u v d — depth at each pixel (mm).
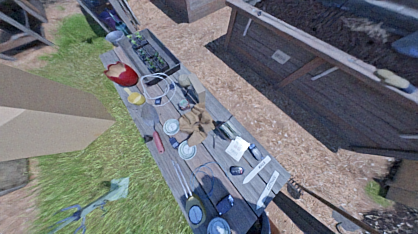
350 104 781
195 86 348
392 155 751
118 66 511
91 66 1412
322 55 683
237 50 1341
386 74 563
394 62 770
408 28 854
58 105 717
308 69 827
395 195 785
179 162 404
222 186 370
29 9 1695
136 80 537
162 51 655
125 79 478
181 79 478
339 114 880
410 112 592
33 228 763
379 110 683
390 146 751
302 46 736
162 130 456
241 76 1314
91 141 1009
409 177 810
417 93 536
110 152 959
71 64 1433
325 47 686
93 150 983
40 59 1499
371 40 782
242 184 372
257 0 1120
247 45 1172
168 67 554
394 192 799
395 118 650
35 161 962
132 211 766
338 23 967
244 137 437
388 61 743
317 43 703
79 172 909
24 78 704
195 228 306
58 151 818
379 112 688
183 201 355
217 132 447
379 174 870
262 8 1043
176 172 382
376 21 941
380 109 676
